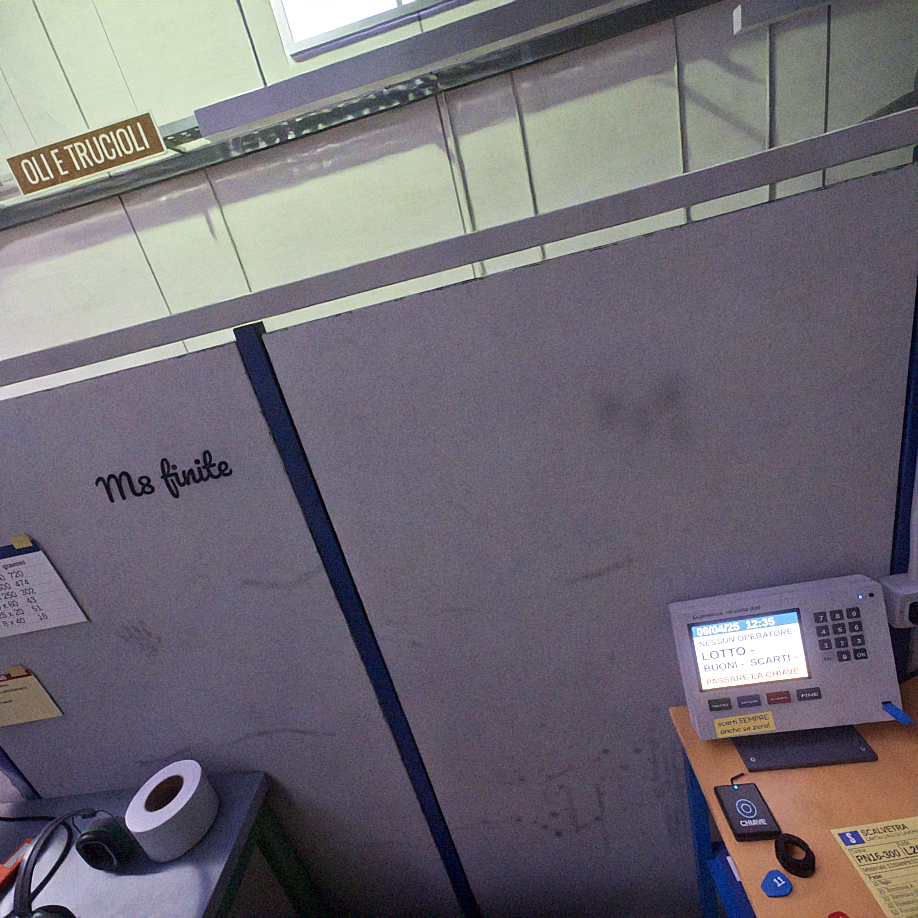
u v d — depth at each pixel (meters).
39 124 3.357
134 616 1.026
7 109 3.336
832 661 0.831
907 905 0.647
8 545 0.971
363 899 1.356
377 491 0.882
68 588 1.008
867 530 0.854
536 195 3.330
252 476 0.886
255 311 0.771
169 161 3.335
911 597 0.839
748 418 0.793
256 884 1.359
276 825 1.208
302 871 1.273
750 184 0.668
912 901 0.649
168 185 3.444
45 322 3.860
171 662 1.068
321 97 1.520
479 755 1.119
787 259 0.705
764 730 0.860
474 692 1.048
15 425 0.877
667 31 2.971
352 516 0.904
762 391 0.776
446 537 0.909
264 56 3.136
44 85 3.271
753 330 0.743
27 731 1.178
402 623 0.989
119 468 0.897
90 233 3.594
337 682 1.060
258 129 3.285
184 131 3.102
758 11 1.888
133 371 0.826
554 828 1.198
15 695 1.128
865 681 0.832
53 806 1.235
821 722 0.847
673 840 1.187
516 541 0.903
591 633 0.971
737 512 0.856
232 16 3.072
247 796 1.125
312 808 1.224
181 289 3.702
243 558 0.954
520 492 0.866
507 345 0.773
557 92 3.112
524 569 0.924
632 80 3.067
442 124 3.210
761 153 0.655
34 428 0.877
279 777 1.188
